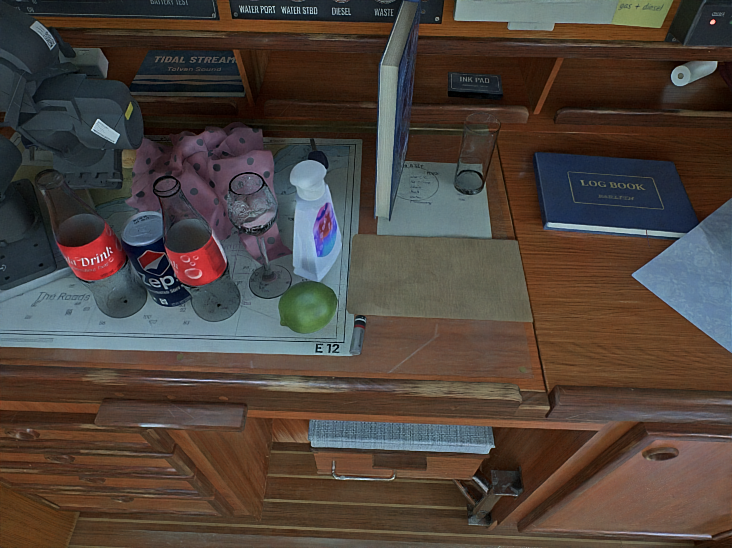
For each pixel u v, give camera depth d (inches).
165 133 33.41
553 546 47.62
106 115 20.60
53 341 23.52
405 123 27.57
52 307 24.71
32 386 21.82
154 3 26.55
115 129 20.78
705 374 22.63
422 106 33.62
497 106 33.53
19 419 25.94
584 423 24.81
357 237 27.49
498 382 22.34
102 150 24.38
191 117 34.49
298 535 48.10
